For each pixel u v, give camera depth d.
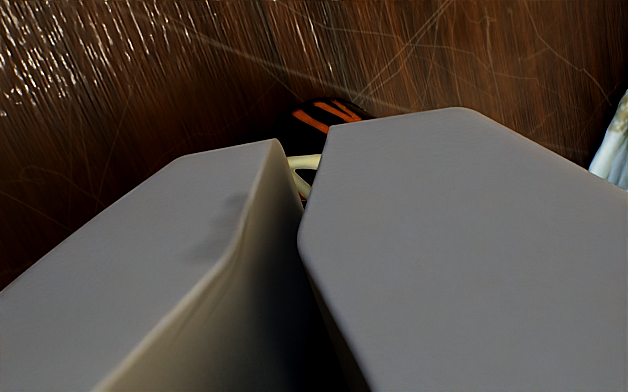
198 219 0.057
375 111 0.123
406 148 0.060
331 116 0.108
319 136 0.104
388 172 0.056
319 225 0.051
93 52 0.097
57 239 0.101
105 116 0.100
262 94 0.111
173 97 0.104
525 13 0.134
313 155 0.103
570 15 0.140
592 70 0.147
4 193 0.096
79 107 0.098
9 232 0.098
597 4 0.143
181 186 0.064
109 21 0.097
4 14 0.091
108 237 0.058
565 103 0.146
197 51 0.104
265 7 0.108
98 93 0.099
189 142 0.107
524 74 0.138
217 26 0.105
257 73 0.110
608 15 0.145
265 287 0.058
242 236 0.054
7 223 0.097
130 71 0.100
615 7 0.146
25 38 0.093
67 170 0.100
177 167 0.070
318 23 0.113
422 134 0.062
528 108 0.141
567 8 0.139
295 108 0.114
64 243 0.059
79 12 0.095
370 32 0.118
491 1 0.129
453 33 0.127
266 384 0.057
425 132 0.062
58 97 0.096
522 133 0.142
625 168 0.147
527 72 0.138
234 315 0.051
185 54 0.104
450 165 0.055
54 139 0.098
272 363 0.058
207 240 0.053
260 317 0.055
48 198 0.099
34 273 0.055
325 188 0.056
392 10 0.119
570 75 0.144
